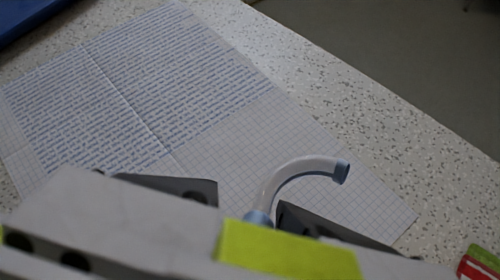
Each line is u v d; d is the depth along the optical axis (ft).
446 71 5.397
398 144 1.021
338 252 0.267
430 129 1.054
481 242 0.875
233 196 0.915
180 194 0.380
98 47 1.160
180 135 1.000
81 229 0.258
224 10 1.280
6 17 1.223
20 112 1.015
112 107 1.038
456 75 5.367
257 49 1.186
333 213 0.902
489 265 0.837
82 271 0.247
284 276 0.227
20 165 0.926
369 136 1.030
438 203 0.930
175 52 1.160
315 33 5.651
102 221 0.278
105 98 1.054
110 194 0.311
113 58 1.137
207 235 0.303
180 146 0.982
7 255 0.218
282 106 1.067
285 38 1.219
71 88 1.068
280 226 0.522
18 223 0.242
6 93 1.049
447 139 1.038
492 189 0.957
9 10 1.244
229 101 1.067
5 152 0.944
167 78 1.102
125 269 0.245
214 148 0.984
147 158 0.958
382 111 1.079
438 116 4.927
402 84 5.197
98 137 0.984
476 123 4.902
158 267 0.250
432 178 0.968
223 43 1.189
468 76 5.375
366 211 0.908
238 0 1.314
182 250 0.273
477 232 0.890
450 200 0.935
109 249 0.250
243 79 1.113
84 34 1.194
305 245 0.263
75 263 0.245
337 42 5.573
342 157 0.987
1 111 1.014
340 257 0.262
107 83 1.083
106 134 0.990
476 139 4.757
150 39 1.186
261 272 0.225
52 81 1.079
